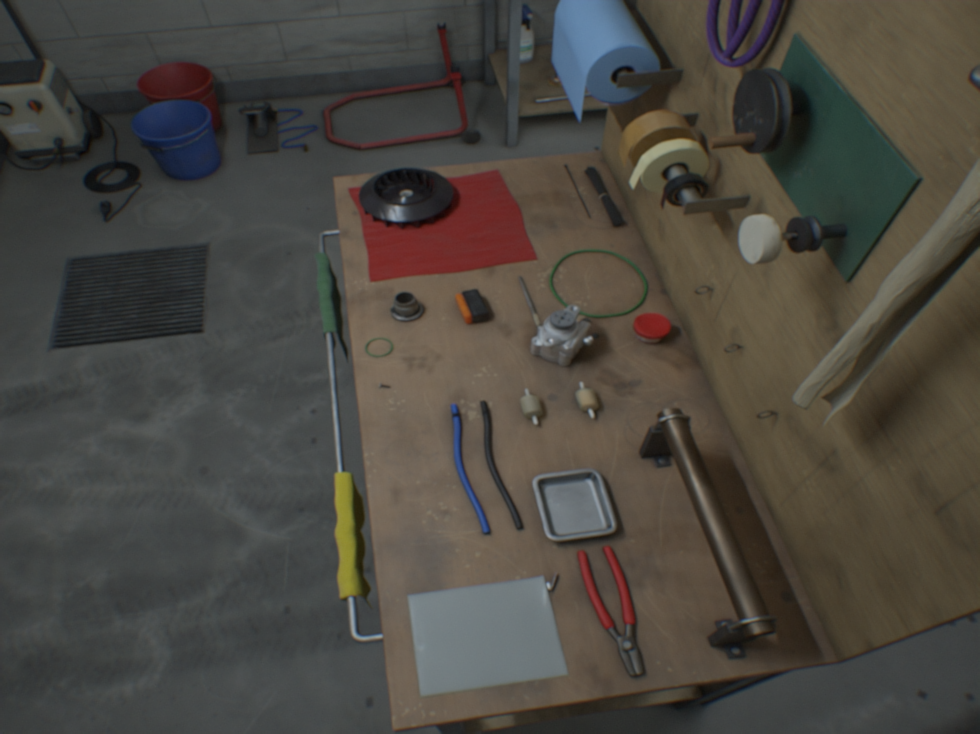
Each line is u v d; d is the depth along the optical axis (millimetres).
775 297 1059
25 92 2846
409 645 1083
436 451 1281
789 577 1138
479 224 1627
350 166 3107
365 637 1136
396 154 3152
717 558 1022
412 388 1362
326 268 1614
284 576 2033
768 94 863
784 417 1095
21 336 2565
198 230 2880
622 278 1524
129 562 2063
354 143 3159
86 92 3244
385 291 1510
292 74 3312
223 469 2238
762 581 1135
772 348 1094
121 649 1920
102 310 2636
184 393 2410
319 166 3109
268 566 2051
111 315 2628
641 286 1510
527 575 1145
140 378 2449
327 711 1824
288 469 2235
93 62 3126
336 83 3385
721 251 1210
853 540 966
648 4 1333
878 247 812
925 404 780
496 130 3245
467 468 1260
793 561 1147
